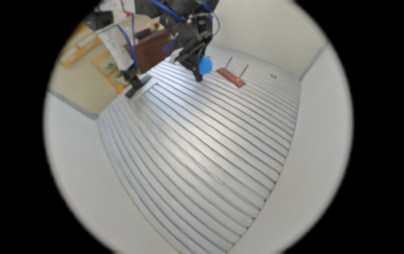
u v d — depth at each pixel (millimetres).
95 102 1011
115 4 129
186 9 149
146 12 150
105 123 423
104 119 441
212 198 244
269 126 328
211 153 309
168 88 478
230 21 473
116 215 161
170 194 262
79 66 642
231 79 445
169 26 187
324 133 152
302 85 396
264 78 460
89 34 540
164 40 941
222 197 251
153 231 195
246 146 306
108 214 146
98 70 798
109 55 845
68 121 234
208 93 442
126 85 980
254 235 150
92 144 294
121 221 156
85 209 110
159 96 458
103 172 246
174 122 378
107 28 202
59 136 164
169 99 456
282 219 127
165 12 159
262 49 497
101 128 411
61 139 166
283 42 378
